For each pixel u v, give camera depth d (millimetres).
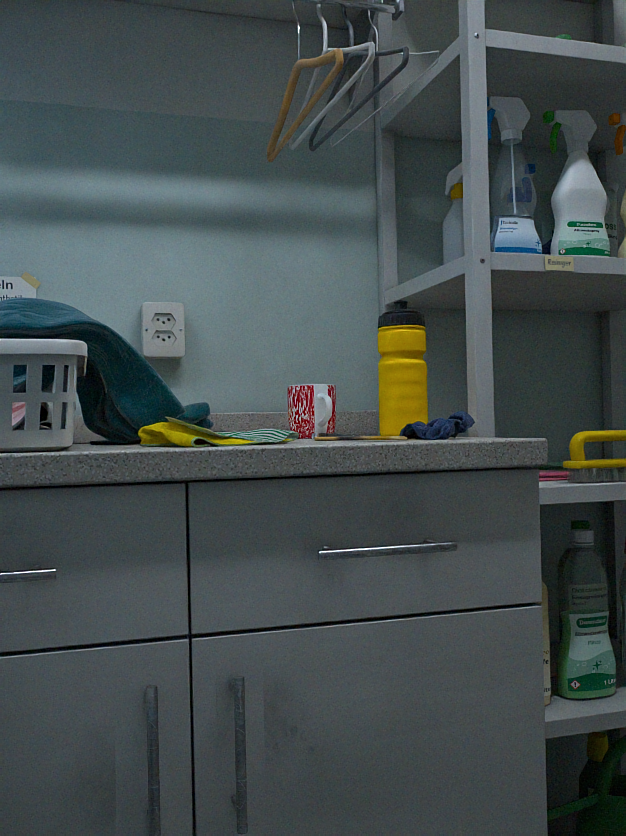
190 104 1514
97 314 1462
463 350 1667
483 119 1240
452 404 1659
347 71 1603
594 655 1355
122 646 890
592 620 1359
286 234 1564
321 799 952
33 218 1433
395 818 978
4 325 1103
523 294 1486
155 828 855
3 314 1122
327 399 1357
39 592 867
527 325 1710
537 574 1037
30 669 863
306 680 949
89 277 1459
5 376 865
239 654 927
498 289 1424
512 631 1026
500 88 1402
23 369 1133
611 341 1728
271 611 938
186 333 1507
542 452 1023
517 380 1702
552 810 1381
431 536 996
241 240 1539
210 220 1522
